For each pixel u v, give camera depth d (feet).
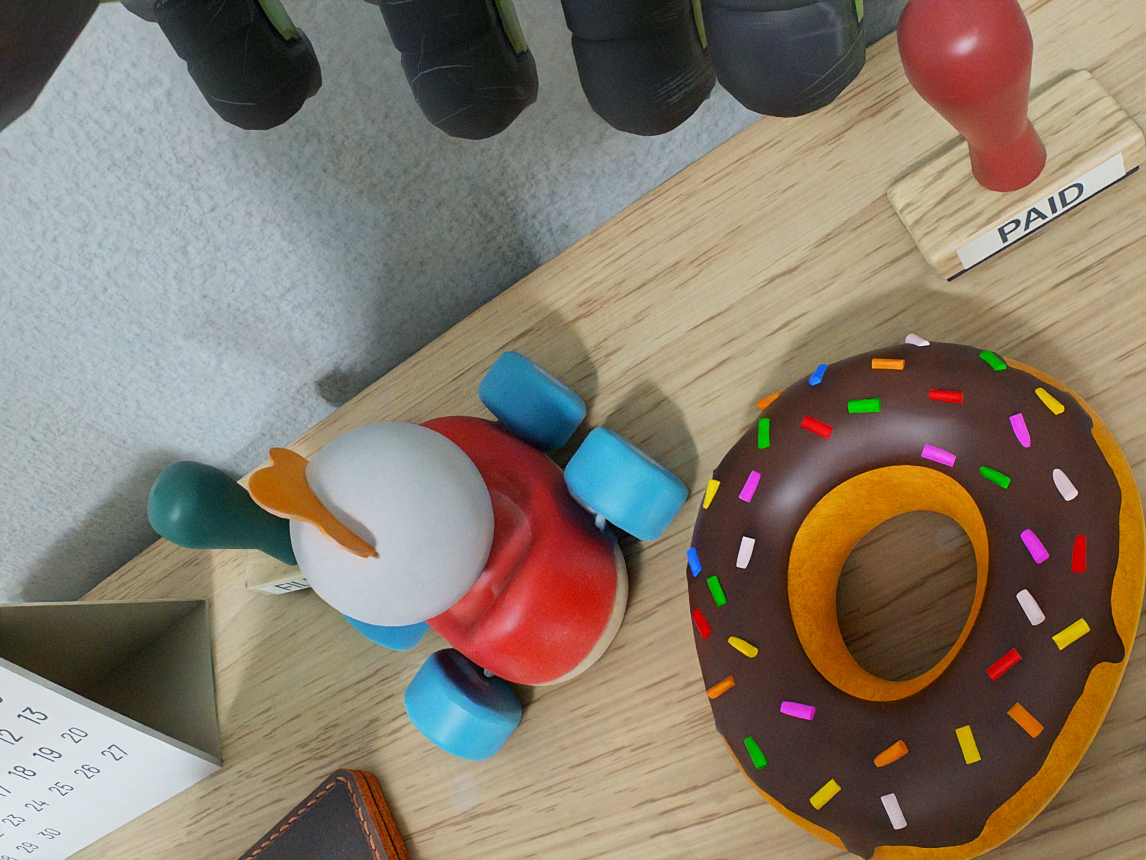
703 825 0.676
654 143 0.969
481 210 0.994
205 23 0.291
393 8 0.301
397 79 0.833
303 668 1.001
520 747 0.799
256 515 0.923
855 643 0.660
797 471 0.598
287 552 0.967
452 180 0.950
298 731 0.972
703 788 0.687
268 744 0.993
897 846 0.511
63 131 0.783
